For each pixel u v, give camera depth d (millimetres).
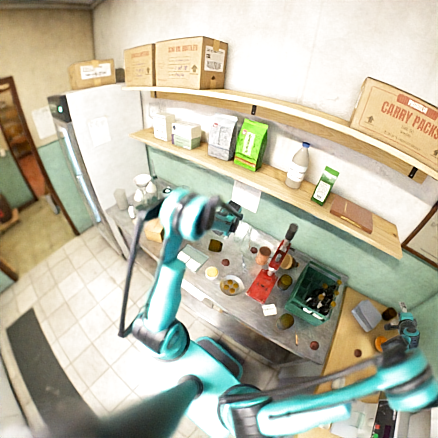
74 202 1906
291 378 1016
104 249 2041
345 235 933
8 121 3030
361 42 437
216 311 1510
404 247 720
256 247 1259
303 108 634
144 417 68
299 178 791
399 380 165
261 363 1335
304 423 210
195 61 655
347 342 799
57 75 1092
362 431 398
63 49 992
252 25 608
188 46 624
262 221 1251
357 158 704
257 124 805
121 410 64
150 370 457
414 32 302
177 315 1608
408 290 810
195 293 1011
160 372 458
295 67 640
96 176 1241
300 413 224
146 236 1185
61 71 1102
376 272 909
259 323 865
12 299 1231
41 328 1152
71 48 1046
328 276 1115
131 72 877
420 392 131
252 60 717
